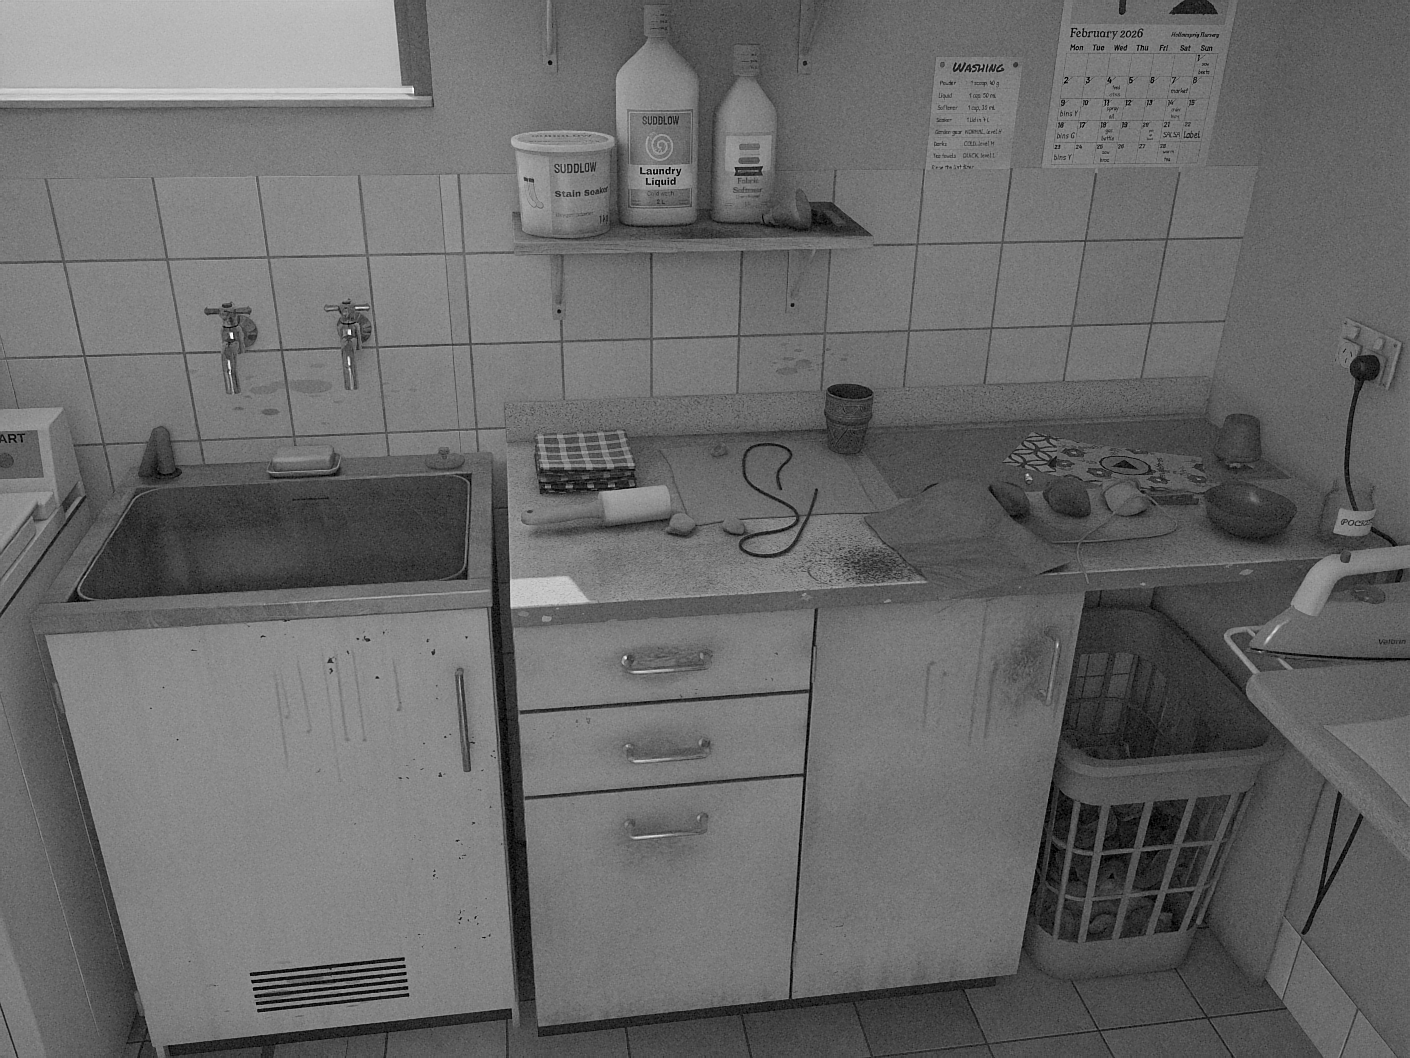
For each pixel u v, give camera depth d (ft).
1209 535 5.930
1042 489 6.385
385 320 6.526
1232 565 5.675
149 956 6.141
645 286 6.661
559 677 5.475
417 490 6.639
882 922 6.462
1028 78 6.487
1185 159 6.809
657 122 5.859
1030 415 7.286
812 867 6.213
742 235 5.957
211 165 6.064
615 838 5.934
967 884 6.433
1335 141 6.244
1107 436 7.082
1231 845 6.866
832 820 6.094
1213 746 7.447
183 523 6.513
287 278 6.352
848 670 5.701
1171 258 7.060
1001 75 6.448
